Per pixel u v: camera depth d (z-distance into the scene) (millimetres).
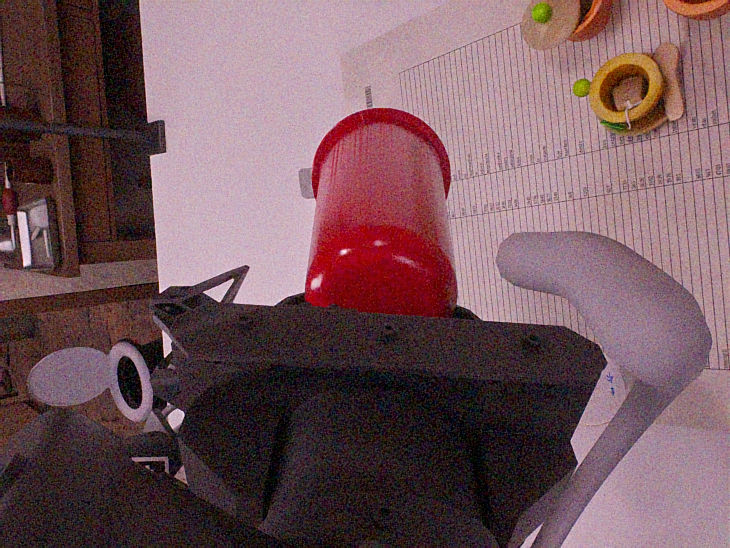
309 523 111
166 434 338
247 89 806
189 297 317
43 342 4345
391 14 608
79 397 2386
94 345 3576
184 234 980
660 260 444
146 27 999
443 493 121
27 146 1459
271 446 144
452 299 180
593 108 432
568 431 151
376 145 257
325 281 176
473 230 563
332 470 123
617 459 108
